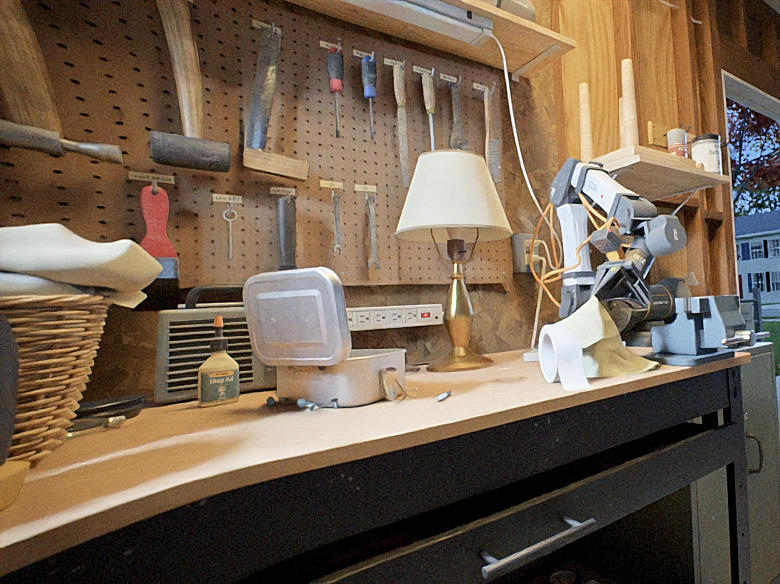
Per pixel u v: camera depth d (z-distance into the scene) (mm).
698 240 2127
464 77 1341
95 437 602
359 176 1132
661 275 2045
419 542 526
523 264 1406
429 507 553
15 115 786
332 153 1094
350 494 497
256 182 1007
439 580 527
